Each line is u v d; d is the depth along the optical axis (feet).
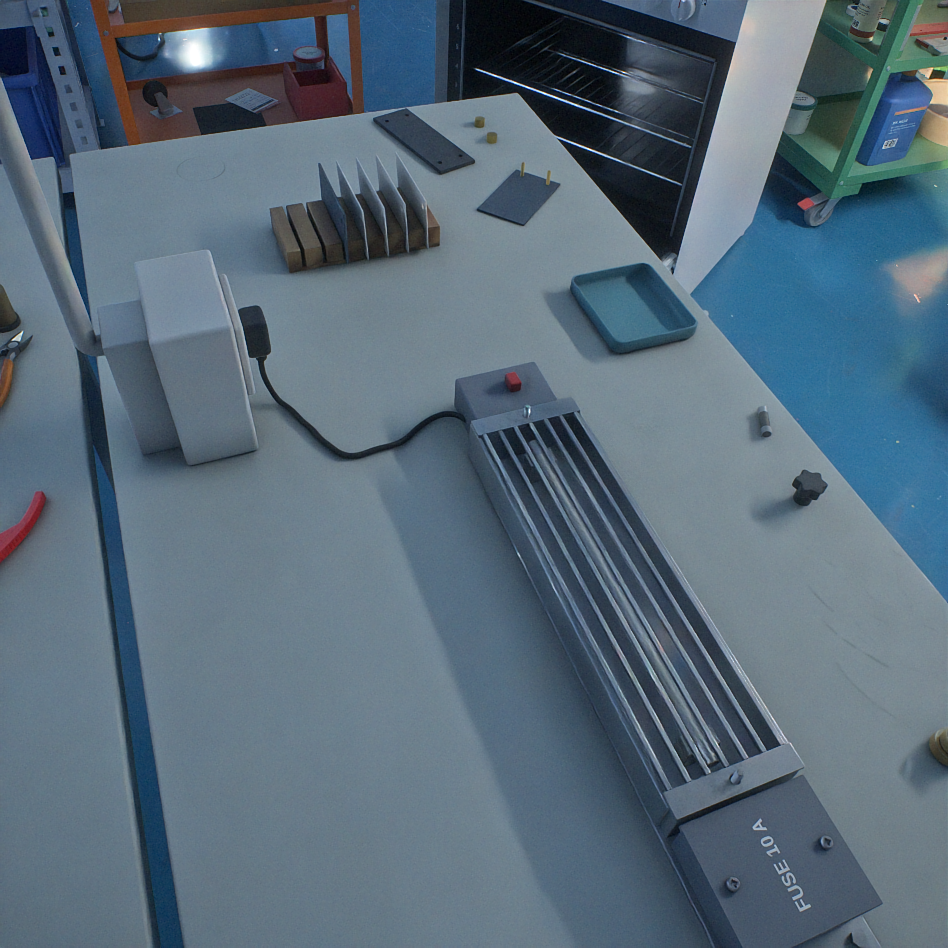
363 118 4.219
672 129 8.094
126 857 1.941
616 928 1.899
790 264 8.445
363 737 2.159
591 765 2.142
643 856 2.004
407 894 1.923
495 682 2.277
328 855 1.969
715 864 1.862
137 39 10.985
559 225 3.694
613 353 3.166
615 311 3.313
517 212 3.724
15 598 2.363
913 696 2.312
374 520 2.607
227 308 2.508
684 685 2.286
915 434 6.978
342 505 2.638
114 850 1.949
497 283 3.404
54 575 2.419
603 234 3.668
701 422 2.956
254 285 3.317
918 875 2.004
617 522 2.634
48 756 2.082
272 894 1.908
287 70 8.608
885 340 7.751
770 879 1.847
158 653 2.279
